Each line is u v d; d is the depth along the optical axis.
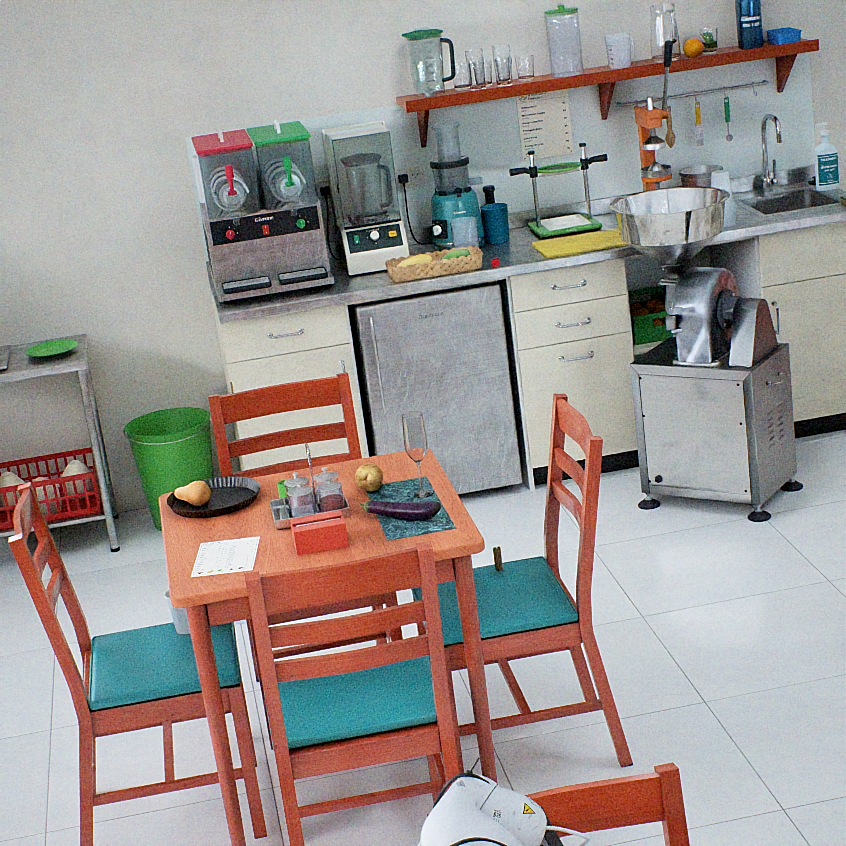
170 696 4.452
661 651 5.303
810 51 6.710
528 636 4.553
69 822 4.784
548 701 5.094
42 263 6.682
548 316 6.476
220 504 4.751
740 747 4.720
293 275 6.371
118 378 6.857
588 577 4.523
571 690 5.140
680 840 2.901
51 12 6.432
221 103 6.626
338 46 6.640
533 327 6.478
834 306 6.655
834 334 6.688
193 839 4.623
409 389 6.466
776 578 5.684
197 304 6.827
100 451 6.505
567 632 4.566
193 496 4.723
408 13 6.649
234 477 4.875
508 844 2.018
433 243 6.707
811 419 6.843
